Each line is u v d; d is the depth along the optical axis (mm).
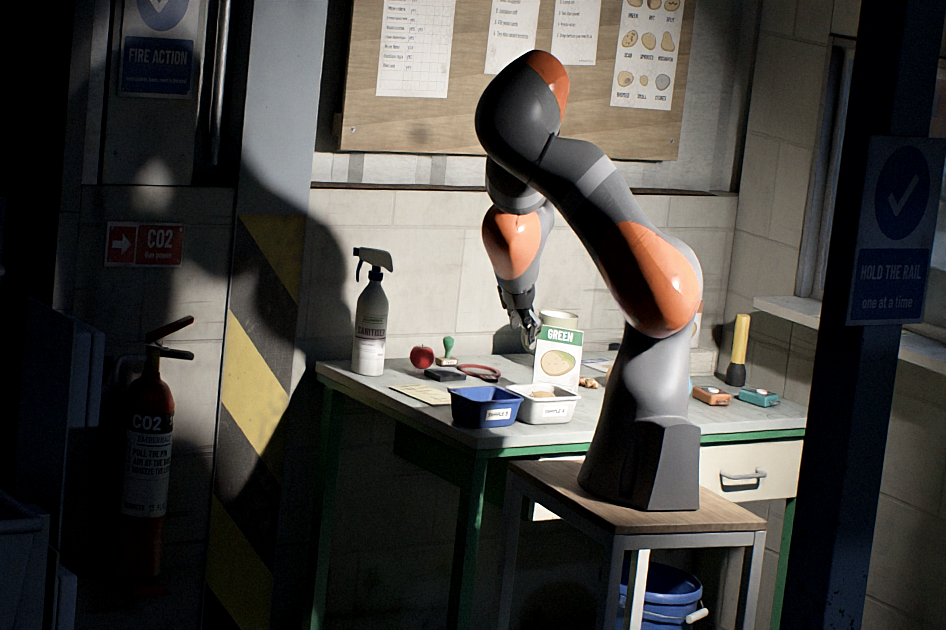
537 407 4963
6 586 2574
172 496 5164
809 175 5820
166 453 4978
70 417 2650
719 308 6070
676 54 5785
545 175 4507
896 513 5607
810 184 5807
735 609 6069
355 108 5236
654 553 6106
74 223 4874
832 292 2991
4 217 4946
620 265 4442
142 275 5005
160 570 5043
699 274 4495
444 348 5419
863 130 2942
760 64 5954
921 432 5537
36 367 2688
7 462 5045
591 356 5739
